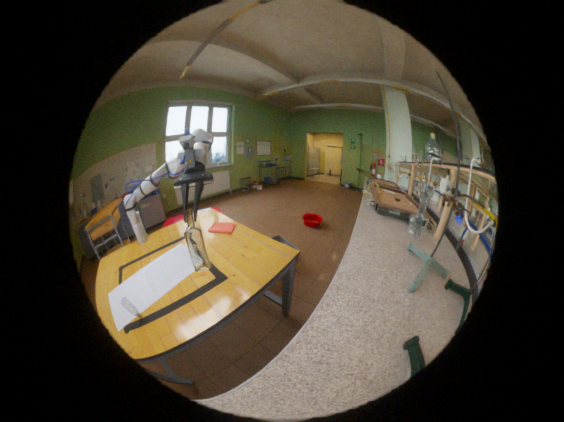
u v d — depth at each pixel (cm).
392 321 13.9
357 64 128.0
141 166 163.1
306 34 67.9
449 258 19.6
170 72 87.7
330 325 18.9
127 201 35.7
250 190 457.3
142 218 159.3
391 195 100.3
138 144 136.4
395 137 182.1
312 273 135.0
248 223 241.9
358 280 30.2
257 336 65.0
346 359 9.4
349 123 431.9
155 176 46.1
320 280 124.5
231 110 340.1
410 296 17.8
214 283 39.0
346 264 37.2
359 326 16.6
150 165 178.9
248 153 423.8
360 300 23.6
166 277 34.0
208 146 38.8
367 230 55.6
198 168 31.5
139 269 30.0
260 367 36.8
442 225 33.6
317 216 249.1
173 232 65.9
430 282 17.4
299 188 487.3
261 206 320.4
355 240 49.1
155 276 31.6
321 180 657.9
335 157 802.9
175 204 271.7
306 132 566.1
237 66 174.4
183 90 168.9
